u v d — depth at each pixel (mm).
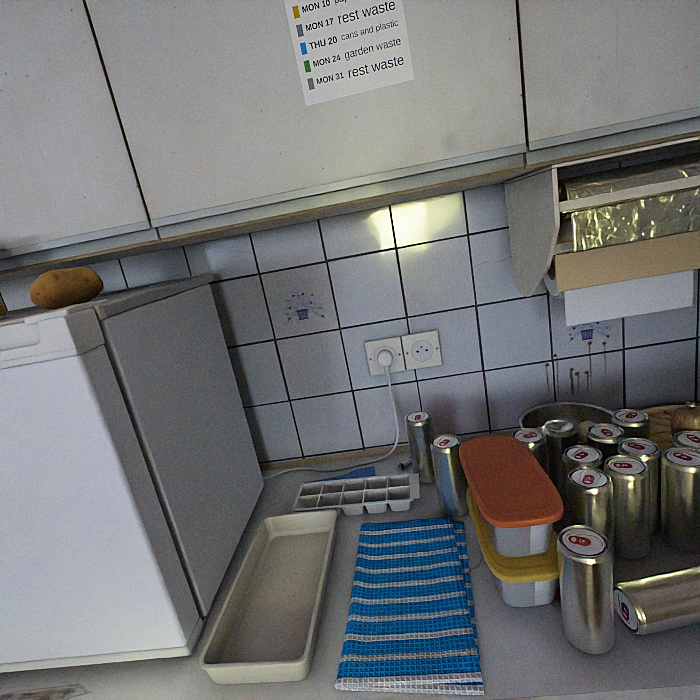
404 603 642
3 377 506
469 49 563
